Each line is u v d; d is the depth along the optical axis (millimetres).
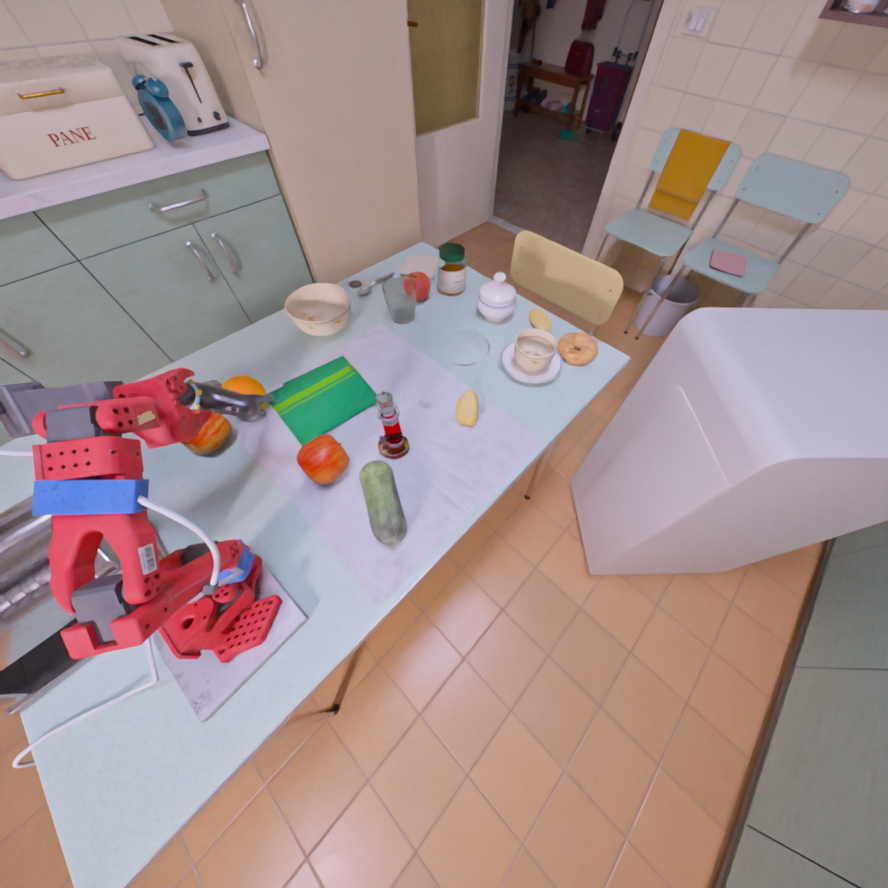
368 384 693
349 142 1364
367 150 1432
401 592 486
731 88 1463
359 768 957
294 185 1313
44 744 387
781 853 733
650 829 911
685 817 926
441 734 1002
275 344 751
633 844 895
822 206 1430
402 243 1844
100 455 249
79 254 1033
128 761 382
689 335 715
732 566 1178
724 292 1919
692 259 1614
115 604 252
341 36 1155
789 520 772
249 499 554
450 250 796
